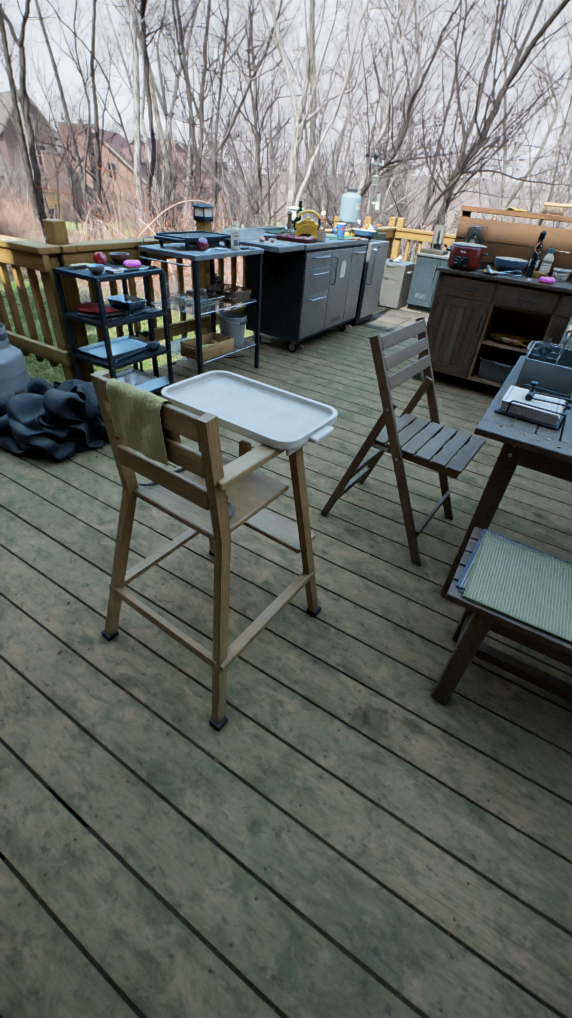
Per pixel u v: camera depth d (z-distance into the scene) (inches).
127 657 54.59
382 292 231.46
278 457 97.32
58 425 88.47
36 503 77.90
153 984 32.27
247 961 33.66
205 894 36.79
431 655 58.10
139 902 36.04
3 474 84.47
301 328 150.19
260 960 33.76
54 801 41.46
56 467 87.72
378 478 93.19
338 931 35.47
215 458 33.36
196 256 102.77
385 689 53.59
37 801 41.34
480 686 54.85
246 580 66.83
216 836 40.21
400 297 229.91
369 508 84.06
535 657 58.94
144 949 33.77
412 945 35.05
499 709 52.50
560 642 39.31
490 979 33.68
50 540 70.50
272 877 38.05
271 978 32.99
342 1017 31.58
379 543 75.89
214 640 43.78
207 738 47.37
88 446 93.14
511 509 87.35
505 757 47.88
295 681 53.60
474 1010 32.26
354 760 46.58
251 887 37.40
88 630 57.35
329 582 67.54
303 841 40.38
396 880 38.50
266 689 52.47
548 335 118.69
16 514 75.15
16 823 39.78
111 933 34.36
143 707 49.58
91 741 46.16
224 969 33.22
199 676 53.20
